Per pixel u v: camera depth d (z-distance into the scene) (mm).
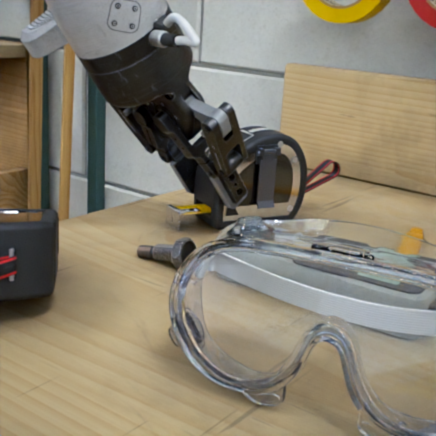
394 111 750
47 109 1126
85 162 1127
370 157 778
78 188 1142
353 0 795
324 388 357
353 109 779
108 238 555
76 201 1152
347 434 320
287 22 851
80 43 475
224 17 904
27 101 1130
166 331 407
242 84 909
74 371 358
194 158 551
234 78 914
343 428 324
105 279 475
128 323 414
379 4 722
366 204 700
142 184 1053
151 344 390
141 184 1055
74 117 1114
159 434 311
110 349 382
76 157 1130
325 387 358
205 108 505
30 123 979
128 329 406
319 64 837
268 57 877
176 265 492
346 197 721
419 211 687
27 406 325
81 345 384
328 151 808
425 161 741
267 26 869
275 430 319
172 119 528
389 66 785
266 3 863
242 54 899
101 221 595
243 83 907
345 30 808
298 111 821
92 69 492
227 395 345
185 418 324
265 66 882
